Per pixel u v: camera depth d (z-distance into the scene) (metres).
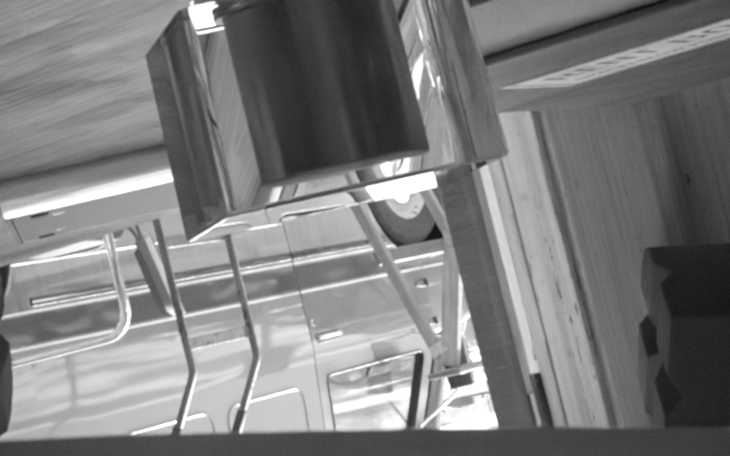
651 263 0.195
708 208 2.421
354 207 6.586
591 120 2.281
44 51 0.563
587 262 2.196
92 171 0.847
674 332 0.184
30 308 7.441
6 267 7.409
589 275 2.193
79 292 7.665
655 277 0.194
